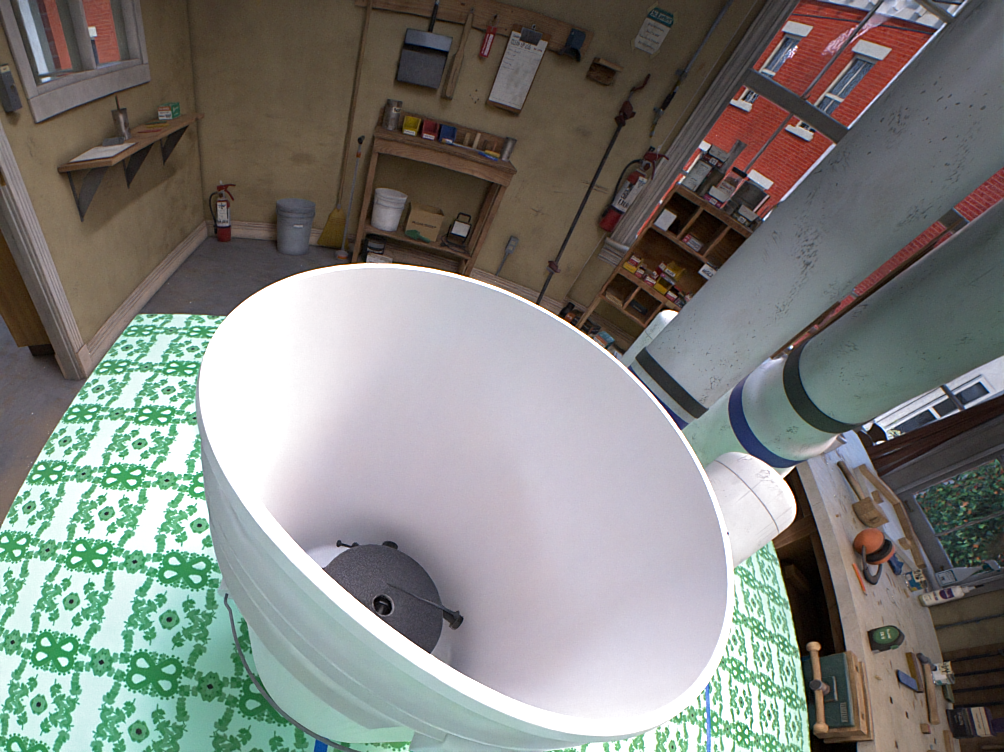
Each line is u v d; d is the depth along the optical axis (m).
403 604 0.401
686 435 0.355
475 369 0.214
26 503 0.516
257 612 0.199
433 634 0.399
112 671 0.467
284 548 0.112
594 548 0.224
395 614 0.399
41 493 0.519
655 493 0.161
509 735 0.136
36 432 1.521
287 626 0.160
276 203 1.696
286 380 0.213
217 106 1.114
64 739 0.451
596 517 0.216
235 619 0.481
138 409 0.552
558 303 1.786
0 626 0.478
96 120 0.741
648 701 0.120
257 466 0.263
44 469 0.529
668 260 1.086
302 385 0.228
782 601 0.526
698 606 0.130
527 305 0.152
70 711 0.458
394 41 0.726
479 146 1.060
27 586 0.489
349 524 0.447
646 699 0.123
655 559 0.168
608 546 0.210
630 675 0.156
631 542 0.188
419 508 0.387
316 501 0.388
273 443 0.262
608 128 0.765
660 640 0.149
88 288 1.279
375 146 1.095
